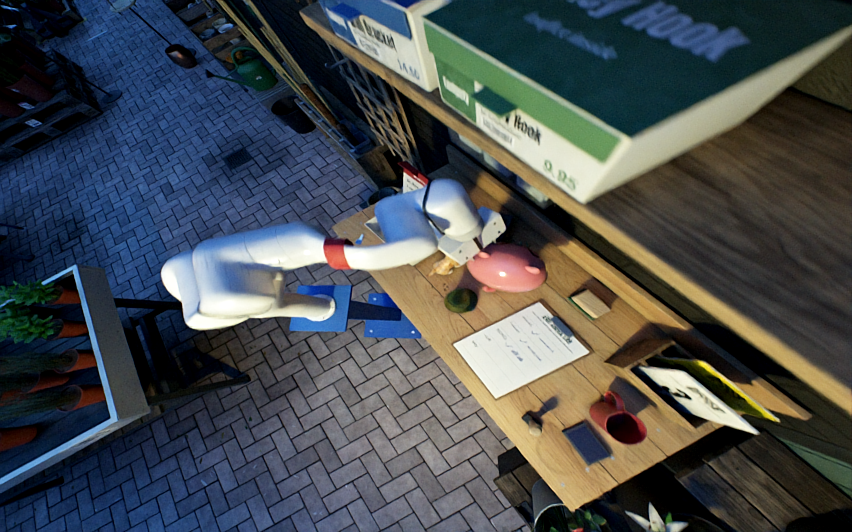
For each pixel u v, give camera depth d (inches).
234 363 72.24
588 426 26.22
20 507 68.67
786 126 9.09
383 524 54.91
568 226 28.88
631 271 26.05
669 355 25.92
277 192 90.43
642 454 24.84
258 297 14.12
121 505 64.74
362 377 65.46
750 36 6.42
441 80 10.85
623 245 9.12
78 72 136.91
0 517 68.66
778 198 8.36
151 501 63.89
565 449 25.92
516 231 34.26
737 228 8.26
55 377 44.33
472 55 8.08
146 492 64.77
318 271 77.46
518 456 51.07
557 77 6.99
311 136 96.79
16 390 41.12
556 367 28.22
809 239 7.84
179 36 137.71
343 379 66.01
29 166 120.54
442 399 60.91
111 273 90.57
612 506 35.56
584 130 6.78
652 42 6.86
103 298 50.14
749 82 6.27
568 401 27.19
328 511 57.46
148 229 94.61
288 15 49.94
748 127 9.30
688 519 31.39
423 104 12.92
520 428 27.09
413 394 62.24
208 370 72.80
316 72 68.26
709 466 29.09
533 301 31.03
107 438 56.46
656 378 23.00
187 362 74.69
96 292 49.98
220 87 116.46
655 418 25.57
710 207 8.61
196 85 120.05
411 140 41.46
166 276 17.51
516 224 34.58
